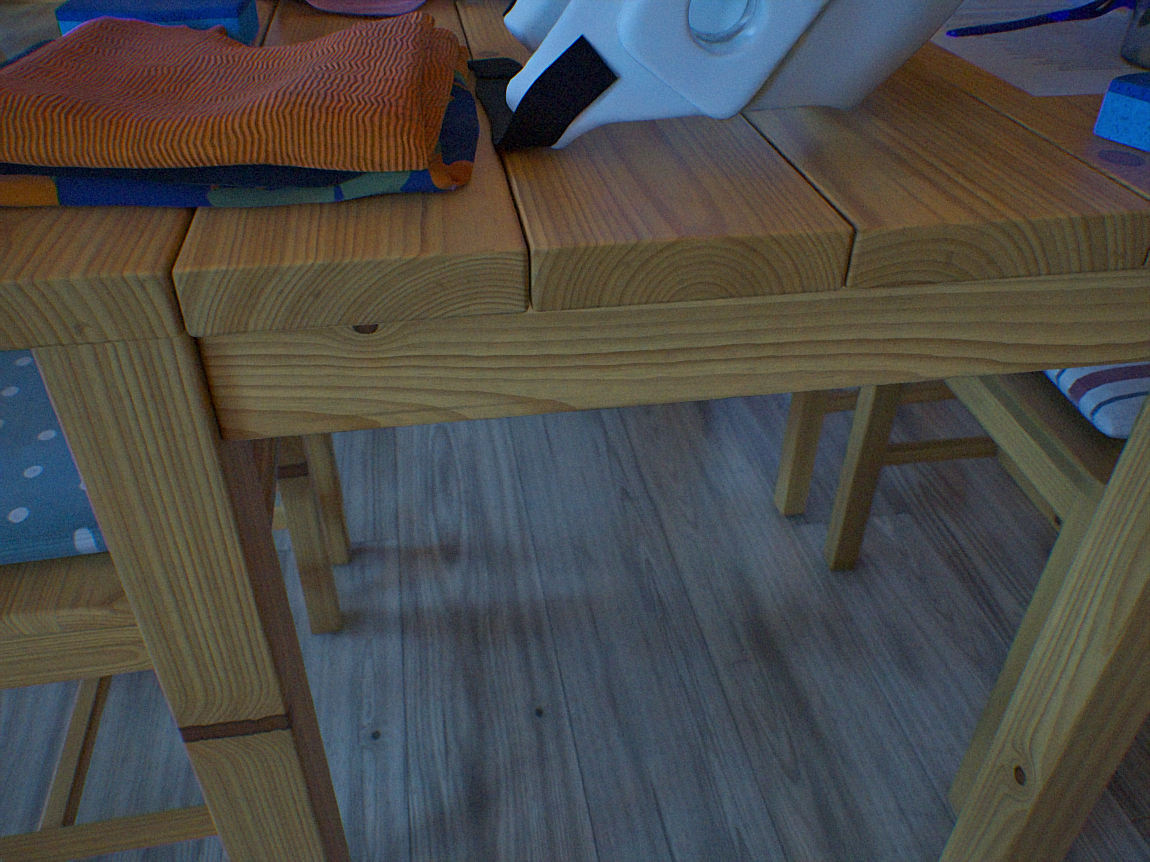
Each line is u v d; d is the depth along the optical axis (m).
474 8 0.655
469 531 1.322
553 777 1.006
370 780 1.001
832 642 1.164
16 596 0.597
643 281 0.356
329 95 0.364
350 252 0.336
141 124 0.349
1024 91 0.507
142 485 0.425
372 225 0.355
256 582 0.476
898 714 1.077
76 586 0.604
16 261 0.327
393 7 0.646
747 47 0.381
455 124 0.428
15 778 0.998
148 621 0.474
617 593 1.227
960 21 0.638
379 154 0.354
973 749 0.929
